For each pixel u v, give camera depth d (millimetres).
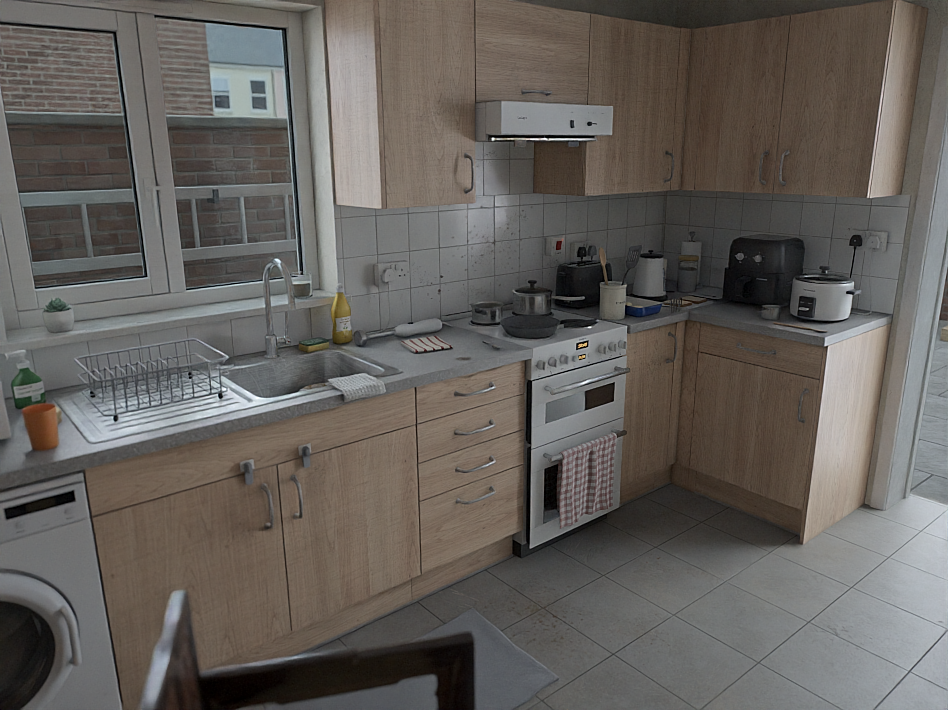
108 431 1922
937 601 2687
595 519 3253
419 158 2552
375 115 2424
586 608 2661
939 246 3117
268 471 2136
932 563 2932
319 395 2181
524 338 2818
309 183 2813
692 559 2973
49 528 1784
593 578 2846
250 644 2218
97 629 1912
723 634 2513
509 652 2418
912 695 2227
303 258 2877
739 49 3177
